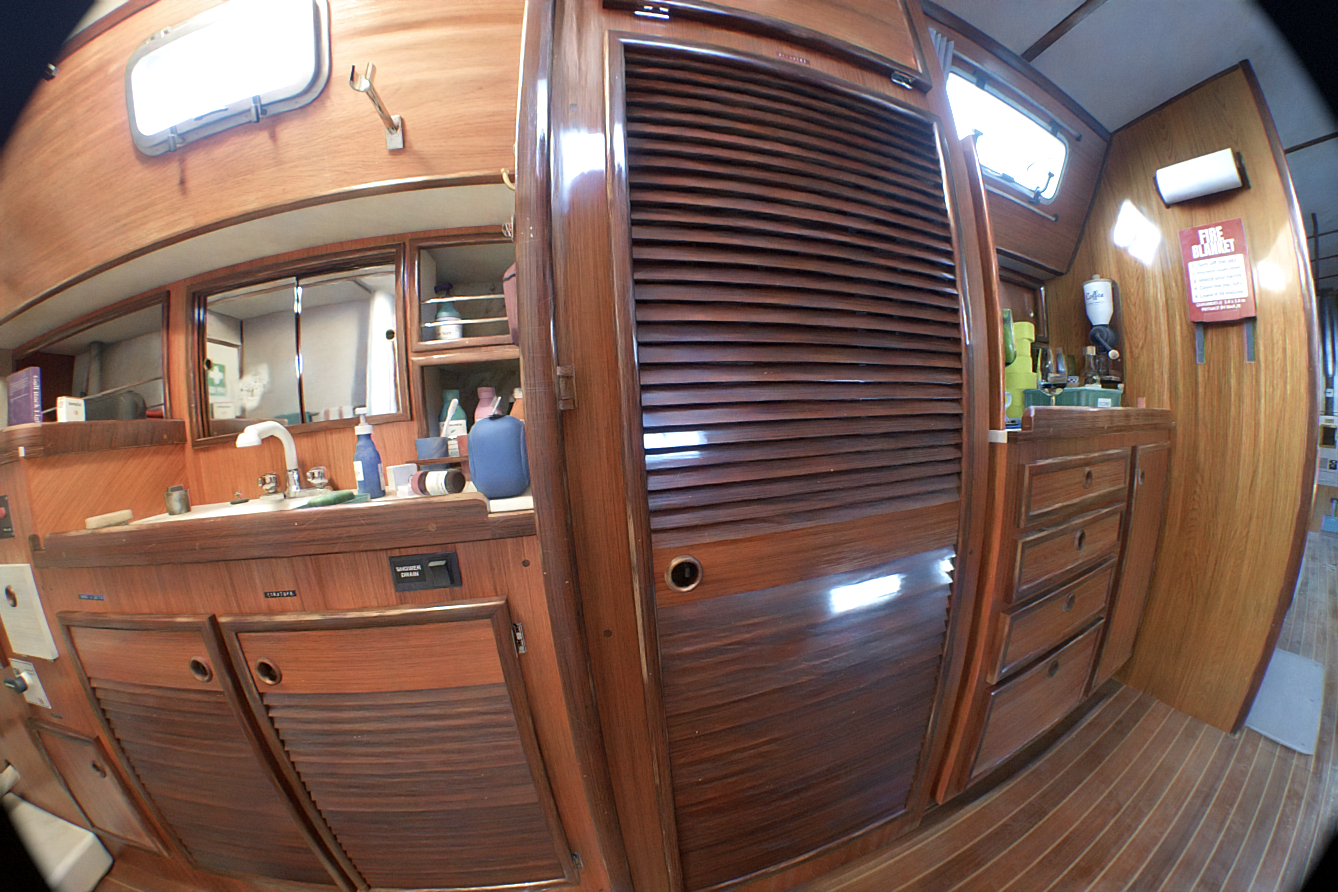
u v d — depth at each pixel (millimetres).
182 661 347
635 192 374
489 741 482
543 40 302
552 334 354
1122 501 682
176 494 537
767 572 463
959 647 604
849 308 446
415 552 443
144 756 320
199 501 662
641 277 383
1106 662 792
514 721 491
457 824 483
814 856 571
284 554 386
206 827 360
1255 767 375
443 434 772
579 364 393
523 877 524
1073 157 761
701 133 379
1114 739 713
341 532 404
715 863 523
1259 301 458
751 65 374
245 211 478
